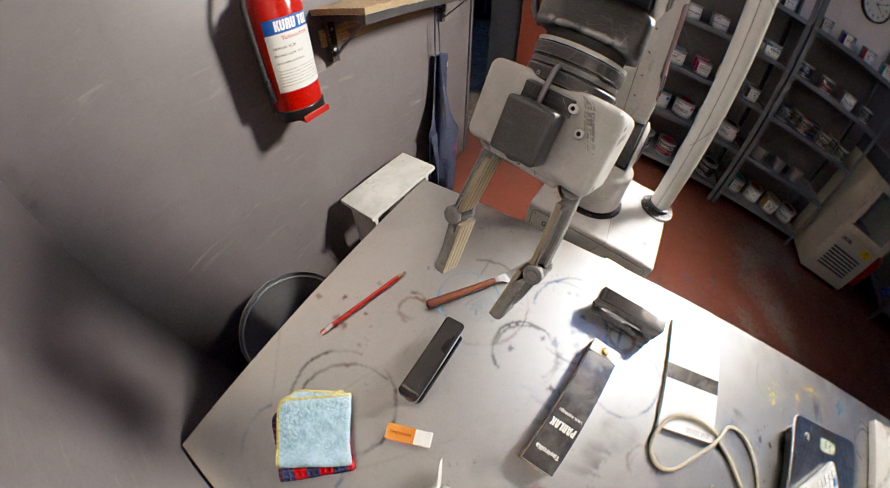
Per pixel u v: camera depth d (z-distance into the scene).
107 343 0.359
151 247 0.640
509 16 2.082
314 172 1.113
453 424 0.374
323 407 0.368
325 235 1.337
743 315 1.323
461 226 0.265
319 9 0.717
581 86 0.152
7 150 0.226
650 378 0.392
